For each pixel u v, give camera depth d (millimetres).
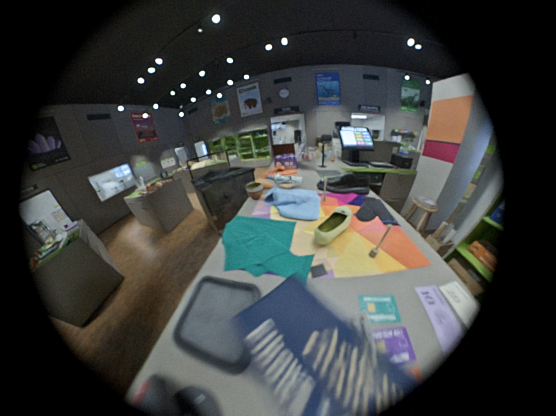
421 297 96
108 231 2278
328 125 4266
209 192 1252
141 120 3317
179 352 103
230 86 4199
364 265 206
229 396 56
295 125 9113
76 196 1523
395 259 185
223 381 74
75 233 724
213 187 1269
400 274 153
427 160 786
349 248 259
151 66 1352
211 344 121
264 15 1084
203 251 1490
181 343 111
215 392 59
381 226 287
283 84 3783
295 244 315
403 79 2032
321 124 4333
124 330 474
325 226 320
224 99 4570
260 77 3779
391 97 2666
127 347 363
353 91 3159
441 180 628
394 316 99
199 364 92
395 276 155
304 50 2240
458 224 493
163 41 1114
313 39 1737
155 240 1774
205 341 125
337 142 1173
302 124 6787
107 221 2458
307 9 888
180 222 2255
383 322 100
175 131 5260
